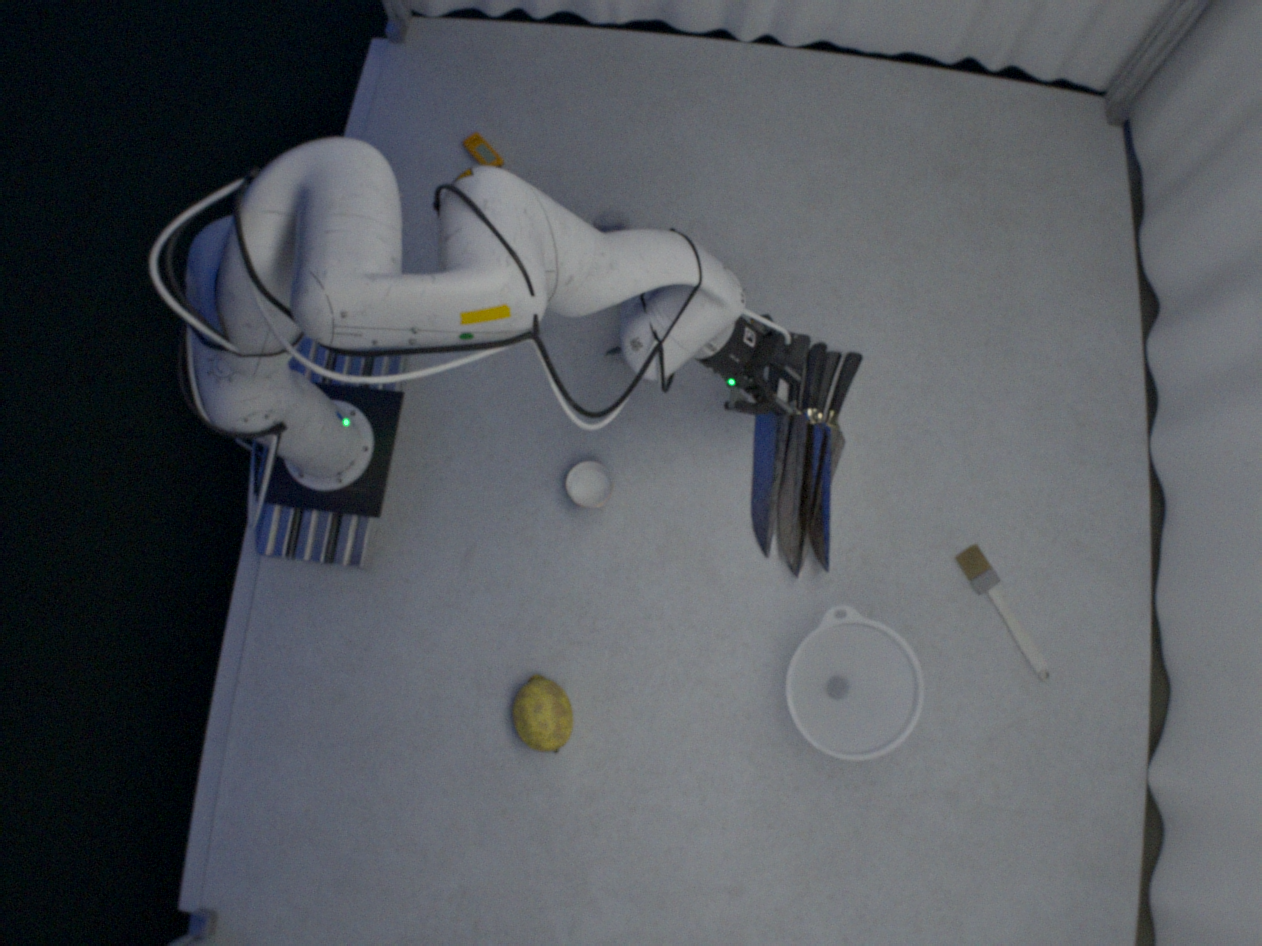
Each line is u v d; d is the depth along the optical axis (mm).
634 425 1185
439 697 1098
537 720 1021
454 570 1138
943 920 1019
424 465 1175
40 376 2224
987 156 1289
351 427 1093
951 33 1272
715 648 1109
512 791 1068
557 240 691
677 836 1052
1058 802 1052
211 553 2044
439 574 1137
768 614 1119
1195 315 1088
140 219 2340
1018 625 1100
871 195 1272
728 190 1275
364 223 624
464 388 1201
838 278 1237
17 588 2076
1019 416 1183
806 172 1282
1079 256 1245
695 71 1331
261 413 846
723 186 1277
